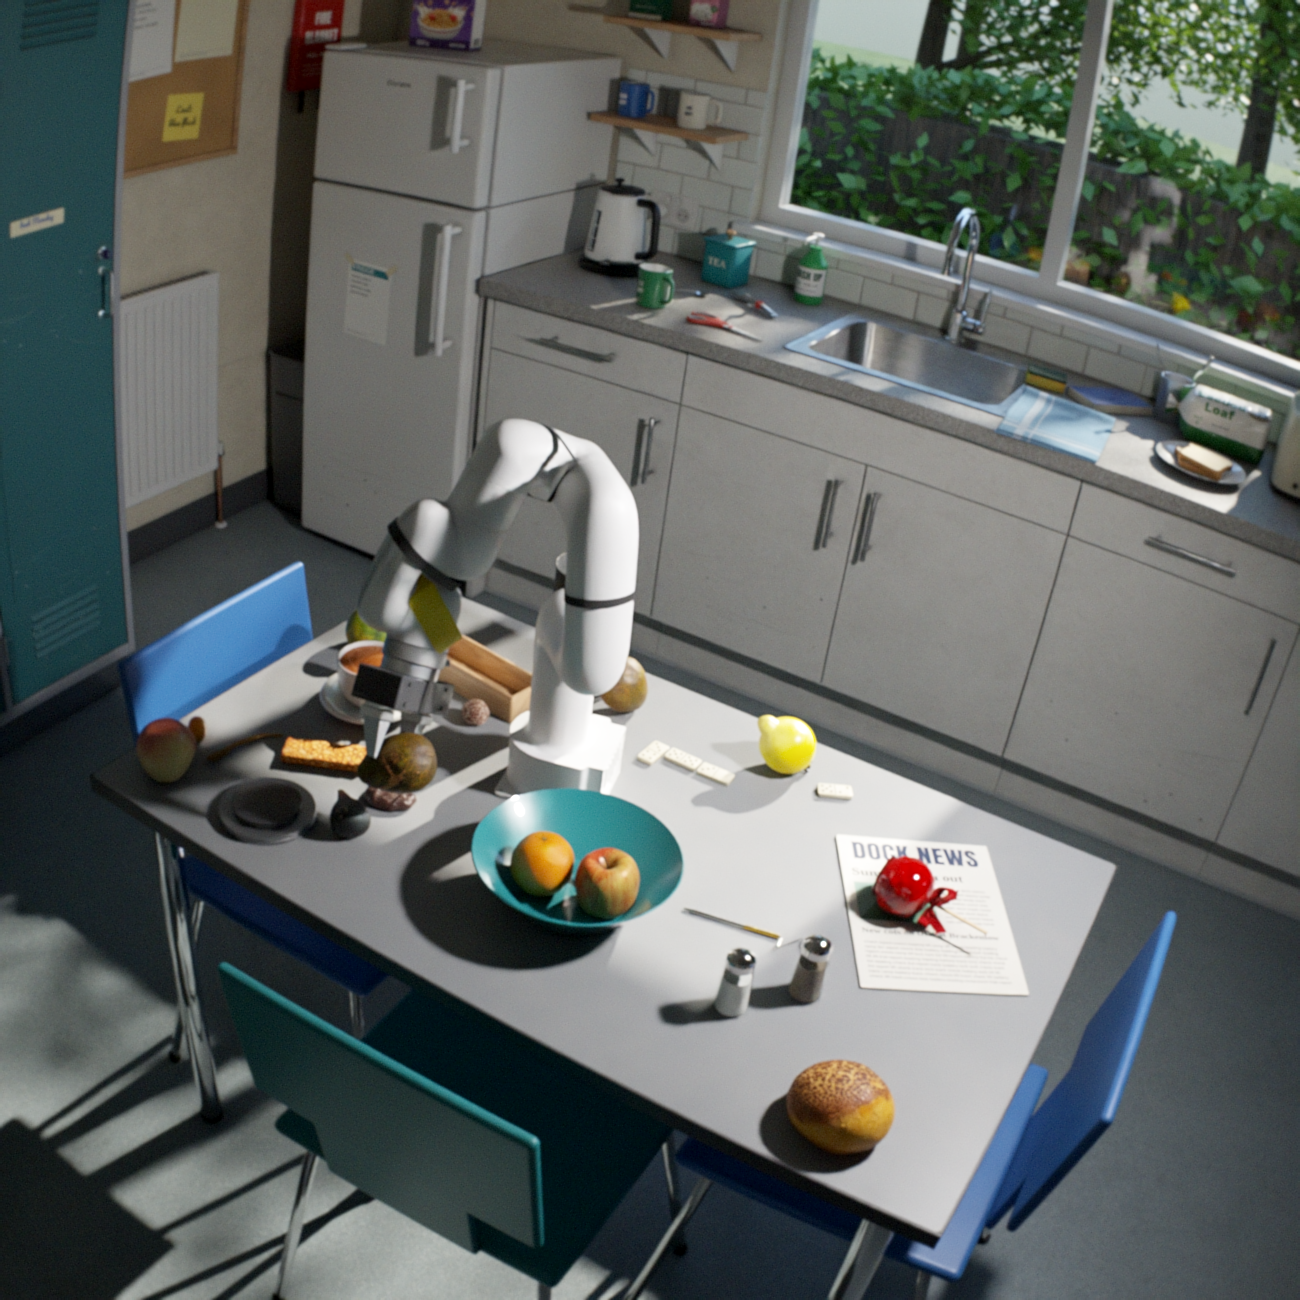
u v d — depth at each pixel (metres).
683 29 3.070
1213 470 2.601
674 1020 1.454
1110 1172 2.179
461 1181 1.333
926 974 1.552
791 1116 1.317
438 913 1.555
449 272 3.205
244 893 1.928
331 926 1.512
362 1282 1.848
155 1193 1.916
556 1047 1.398
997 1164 1.644
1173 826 2.936
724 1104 1.355
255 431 3.905
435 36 3.203
